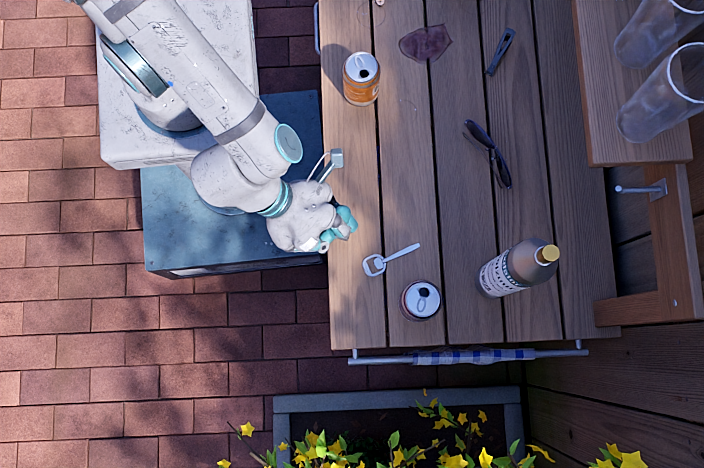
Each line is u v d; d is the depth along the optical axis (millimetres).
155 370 1992
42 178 2098
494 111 1225
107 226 2070
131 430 1963
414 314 1051
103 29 923
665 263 850
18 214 2078
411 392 1933
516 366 1987
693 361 972
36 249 2059
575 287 1168
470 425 1409
